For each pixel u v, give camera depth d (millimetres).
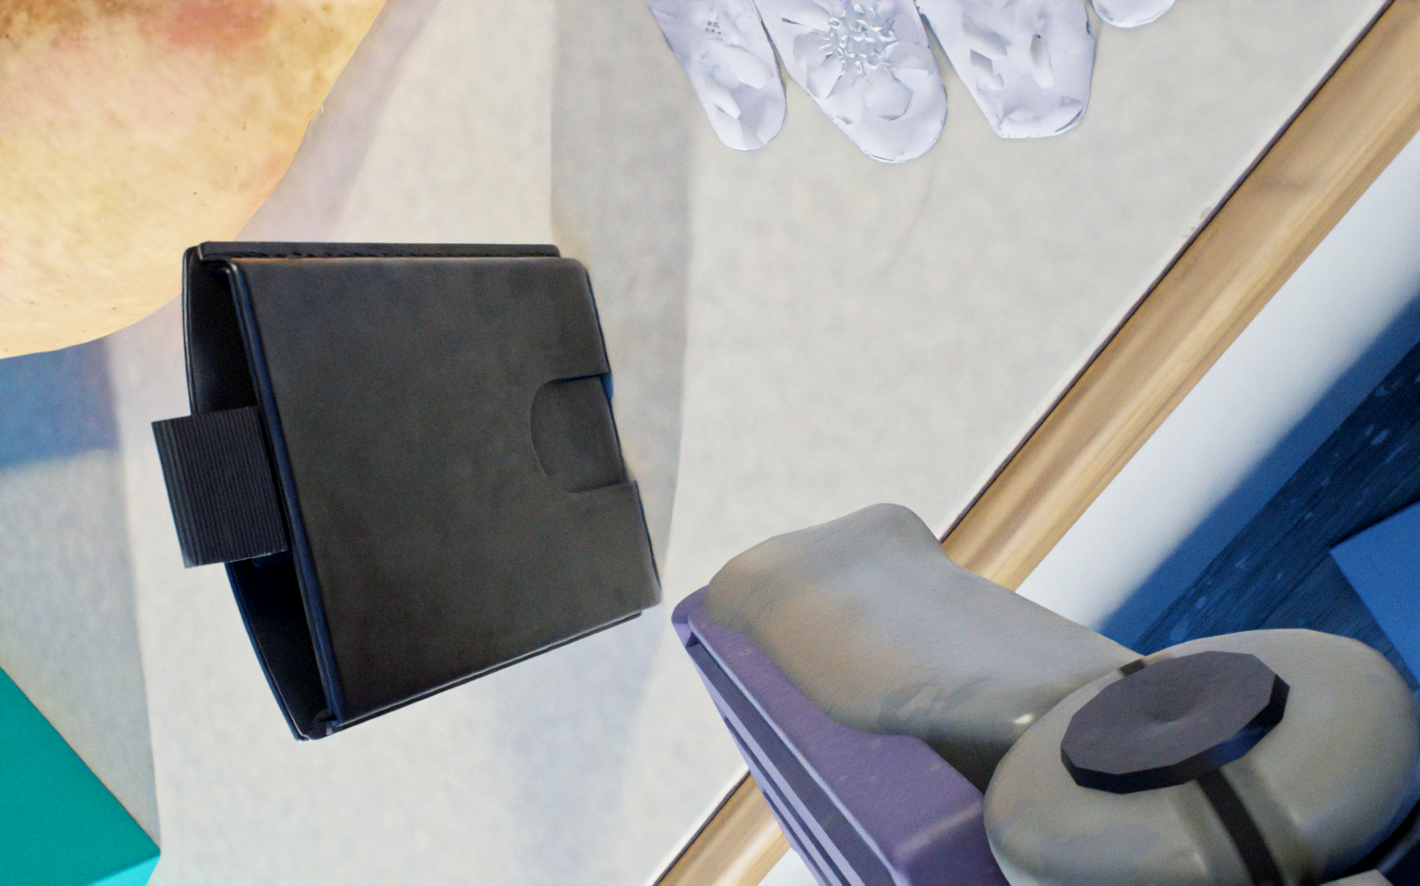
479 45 292
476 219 297
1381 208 316
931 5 243
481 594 238
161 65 271
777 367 268
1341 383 656
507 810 311
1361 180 228
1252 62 223
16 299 297
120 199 282
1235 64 224
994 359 248
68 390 364
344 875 336
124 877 358
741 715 65
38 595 379
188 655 354
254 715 345
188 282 212
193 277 213
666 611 285
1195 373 246
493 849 314
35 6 271
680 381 278
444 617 230
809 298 263
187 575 351
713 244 271
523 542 250
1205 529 688
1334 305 389
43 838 351
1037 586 348
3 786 358
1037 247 242
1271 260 226
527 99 288
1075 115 236
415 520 229
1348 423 1071
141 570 358
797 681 60
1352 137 217
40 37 270
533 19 285
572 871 304
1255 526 1111
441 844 321
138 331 349
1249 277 227
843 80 252
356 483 220
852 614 62
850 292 259
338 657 210
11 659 387
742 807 282
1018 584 274
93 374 359
